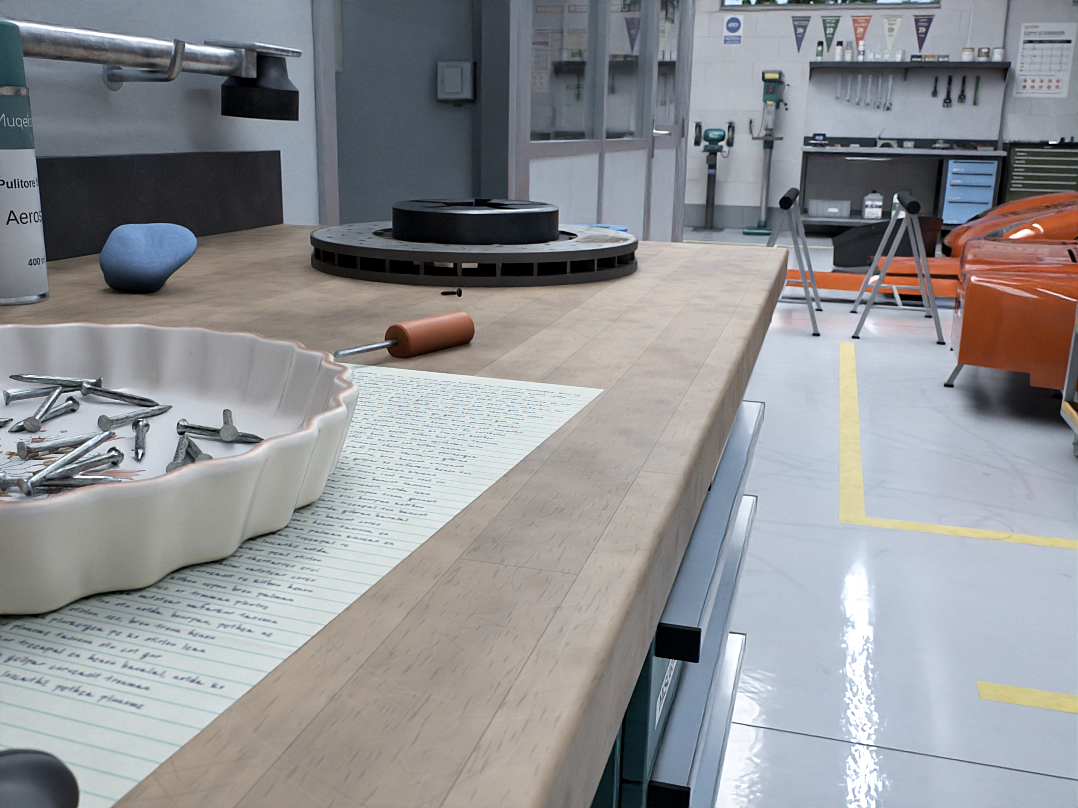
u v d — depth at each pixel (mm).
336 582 318
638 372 601
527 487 406
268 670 266
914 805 1665
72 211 1042
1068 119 10358
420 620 295
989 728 1886
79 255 1058
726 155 11352
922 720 1907
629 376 591
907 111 10661
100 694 253
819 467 3339
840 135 10895
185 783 220
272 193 1410
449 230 978
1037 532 2825
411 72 2555
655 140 4426
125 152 1154
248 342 496
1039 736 1863
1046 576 2543
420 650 278
